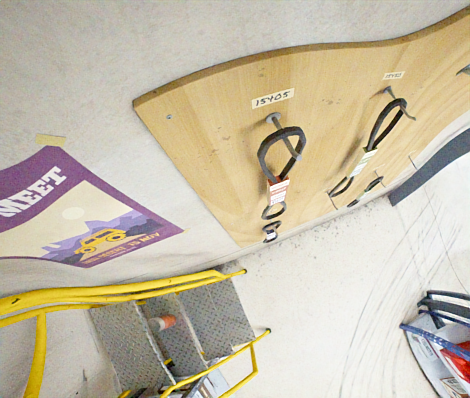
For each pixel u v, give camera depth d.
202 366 1.154
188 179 0.444
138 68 0.204
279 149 0.466
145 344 0.980
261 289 1.972
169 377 0.919
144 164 0.374
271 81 0.281
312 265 1.991
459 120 0.792
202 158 0.396
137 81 0.221
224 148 0.393
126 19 0.142
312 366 1.721
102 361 1.023
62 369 0.813
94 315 1.030
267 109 0.335
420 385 1.543
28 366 0.732
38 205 0.308
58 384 0.789
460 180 2.039
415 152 0.945
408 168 1.368
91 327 1.111
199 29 0.188
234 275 1.853
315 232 2.064
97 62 0.166
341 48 0.245
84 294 0.536
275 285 1.972
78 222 0.442
